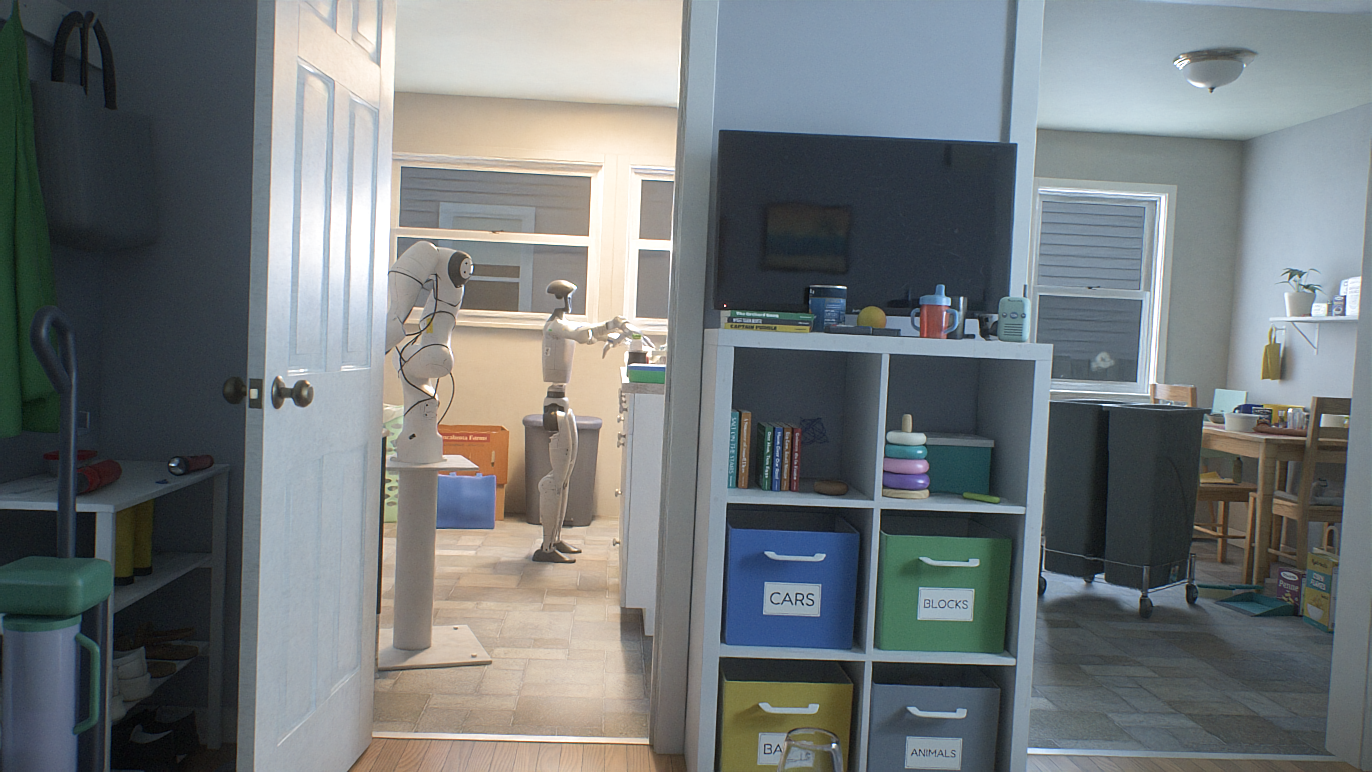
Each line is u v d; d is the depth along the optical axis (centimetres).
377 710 319.3
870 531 258.9
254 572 212.8
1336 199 591.1
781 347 253.2
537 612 437.0
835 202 274.2
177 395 285.8
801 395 294.7
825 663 291.0
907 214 275.2
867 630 258.2
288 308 220.7
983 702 263.6
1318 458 509.5
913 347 254.9
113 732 267.7
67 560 204.0
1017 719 261.0
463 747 294.4
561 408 536.3
